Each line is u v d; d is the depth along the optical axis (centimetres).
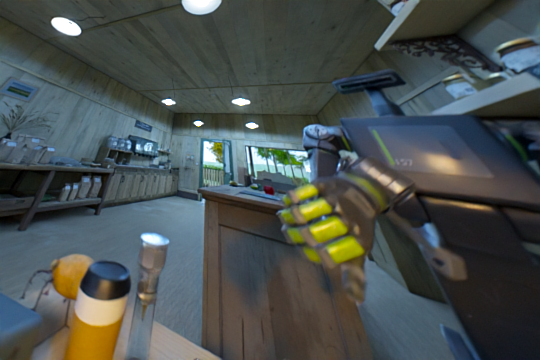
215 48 303.3
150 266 26.6
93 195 307.6
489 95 53.8
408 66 208.5
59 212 287.5
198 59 343.9
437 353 126.2
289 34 250.8
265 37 262.4
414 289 201.9
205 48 306.8
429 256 24.2
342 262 19.9
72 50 369.7
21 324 15.5
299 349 73.1
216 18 238.6
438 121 50.8
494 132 44.4
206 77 416.2
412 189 27.4
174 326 116.6
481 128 46.0
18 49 302.9
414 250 217.3
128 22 267.0
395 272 221.7
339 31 234.6
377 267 258.6
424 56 187.1
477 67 70.9
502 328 39.6
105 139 434.9
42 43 340.1
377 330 139.2
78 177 358.5
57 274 29.3
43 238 201.0
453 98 166.9
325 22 223.3
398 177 28.7
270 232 96.4
